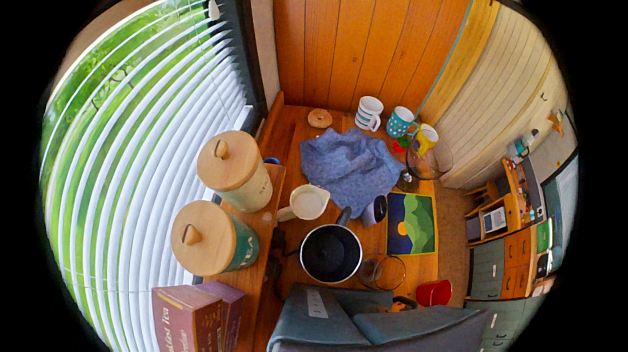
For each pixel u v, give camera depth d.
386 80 0.471
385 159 0.480
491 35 0.429
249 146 0.203
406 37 0.320
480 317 0.051
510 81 0.437
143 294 0.097
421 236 0.385
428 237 0.383
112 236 0.080
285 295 0.319
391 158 0.482
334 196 0.441
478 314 0.056
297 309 0.147
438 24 0.240
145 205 0.142
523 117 0.402
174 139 0.191
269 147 0.516
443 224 1.248
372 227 0.405
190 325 0.078
